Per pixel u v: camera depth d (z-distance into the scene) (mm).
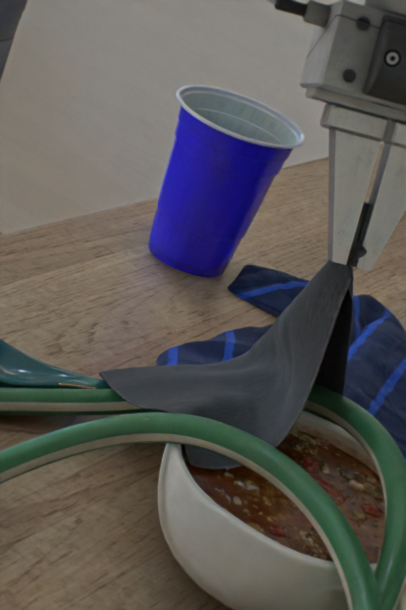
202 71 1862
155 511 783
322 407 781
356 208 732
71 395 821
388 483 718
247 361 843
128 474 806
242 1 1814
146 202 1156
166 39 1881
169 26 1875
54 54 1976
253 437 710
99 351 917
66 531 740
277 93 1812
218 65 1848
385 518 704
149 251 1076
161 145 1915
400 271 1214
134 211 1131
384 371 982
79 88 1965
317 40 732
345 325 776
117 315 968
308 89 731
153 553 749
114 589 712
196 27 1854
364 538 730
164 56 1887
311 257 1174
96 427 725
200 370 843
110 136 1954
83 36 1946
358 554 669
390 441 742
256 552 682
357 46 704
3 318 911
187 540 704
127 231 1094
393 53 688
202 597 731
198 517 695
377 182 738
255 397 793
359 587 658
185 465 712
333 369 797
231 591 700
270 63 1810
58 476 781
